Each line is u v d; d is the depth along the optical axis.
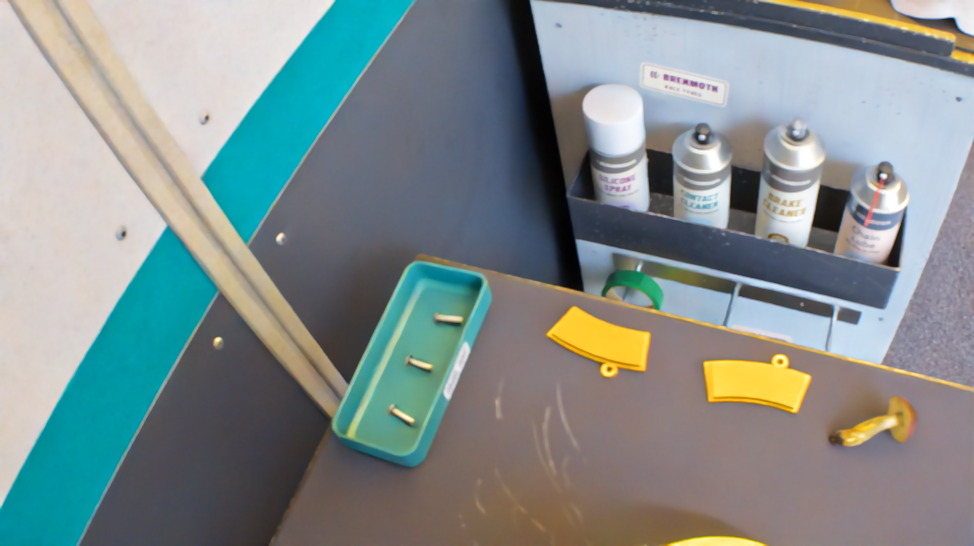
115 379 0.479
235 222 0.563
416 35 0.735
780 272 0.882
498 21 0.894
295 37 0.572
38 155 0.385
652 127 0.919
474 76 0.871
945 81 0.674
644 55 0.828
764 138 0.855
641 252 0.964
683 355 0.618
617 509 0.560
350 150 0.682
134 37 0.428
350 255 0.722
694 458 0.569
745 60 0.774
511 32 0.935
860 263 0.807
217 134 0.522
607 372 0.620
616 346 0.627
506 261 1.095
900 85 0.707
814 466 0.545
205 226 0.536
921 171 0.785
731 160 0.909
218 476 0.604
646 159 0.963
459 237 0.935
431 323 0.677
